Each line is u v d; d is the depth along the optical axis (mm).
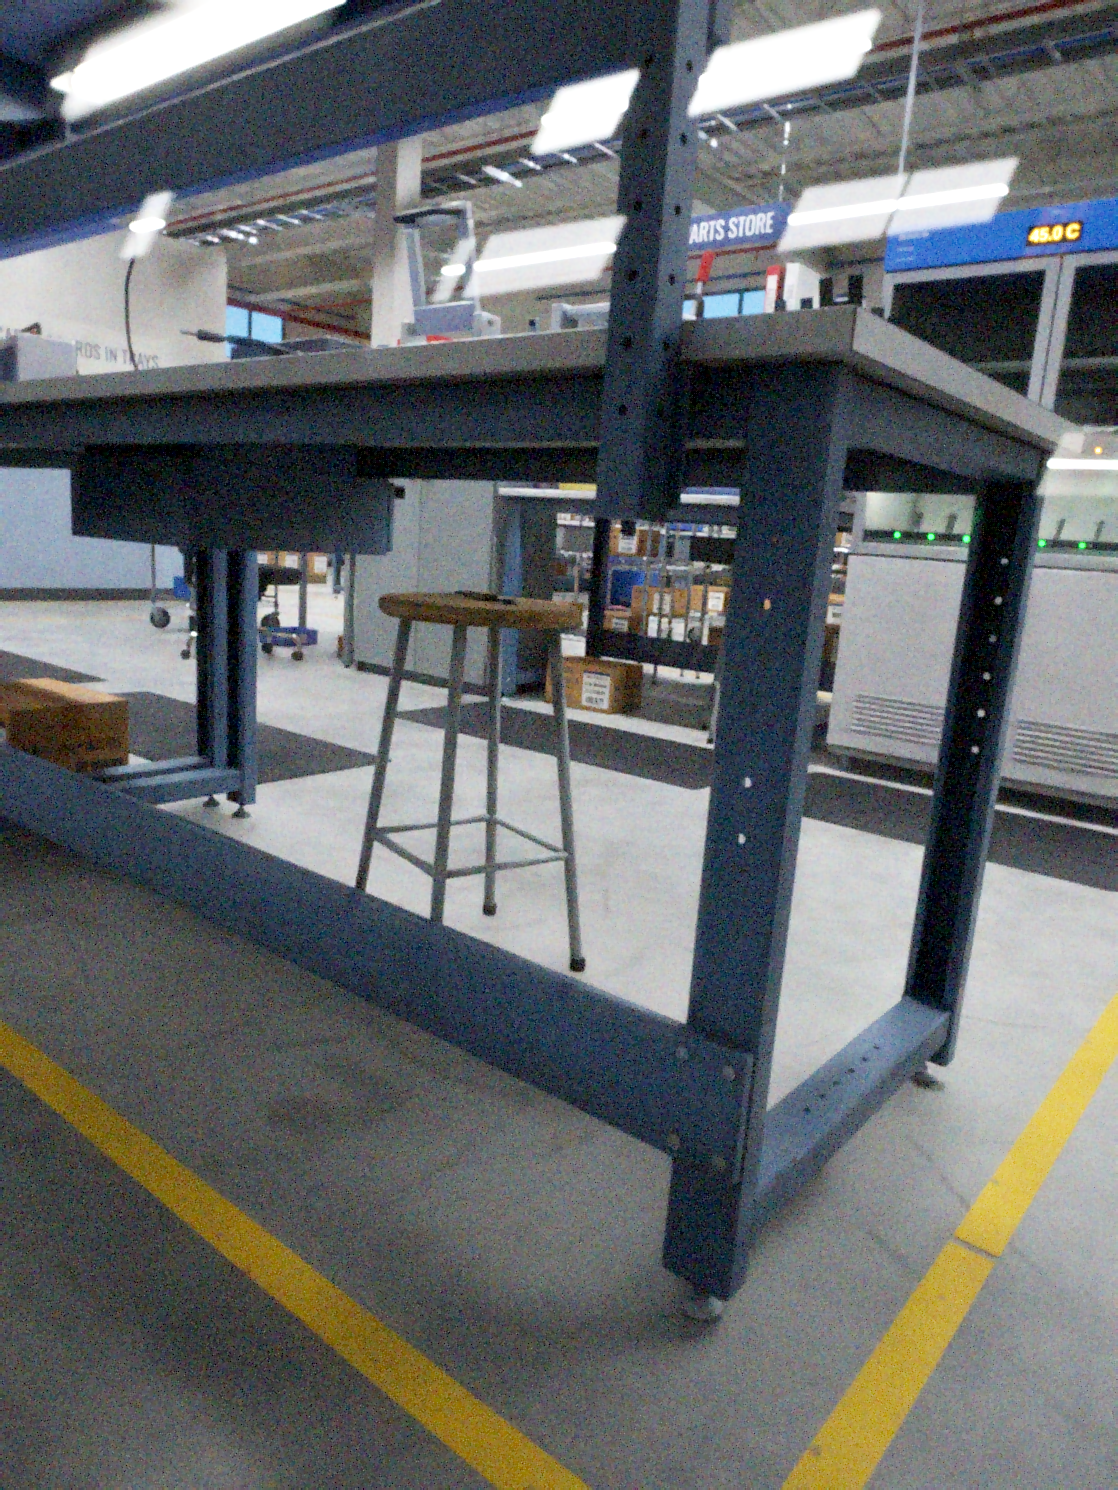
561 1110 1315
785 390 803
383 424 1110
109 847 1573
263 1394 857
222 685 2496
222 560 2433
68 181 1397
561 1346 931
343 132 1042
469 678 4547
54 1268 981
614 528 5502
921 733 3274
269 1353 900
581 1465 812
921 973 1467
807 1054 1507
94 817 1593
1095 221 2795
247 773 2443
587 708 4355
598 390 925
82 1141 1181
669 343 808
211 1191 1109
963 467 1141
